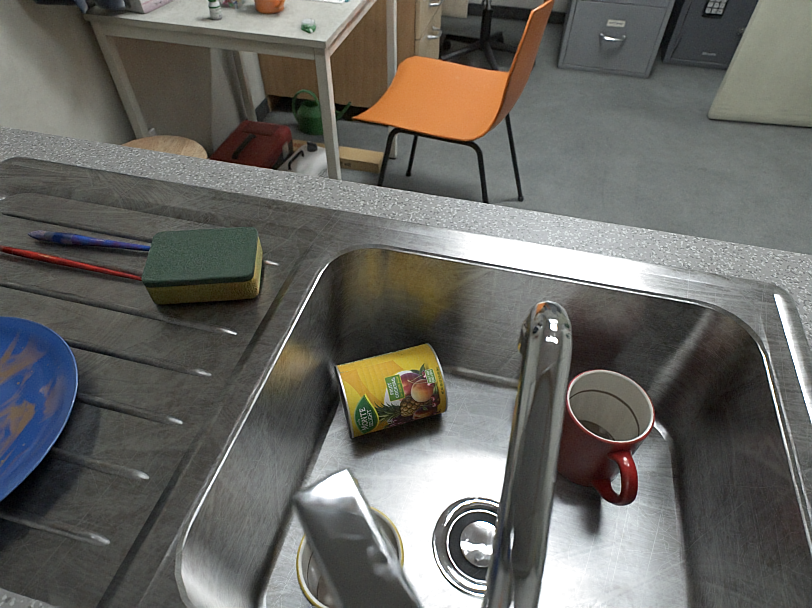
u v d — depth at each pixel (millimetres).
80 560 338
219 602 378
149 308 483
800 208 2070
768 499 395
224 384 428
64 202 587
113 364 441
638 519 513
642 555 491
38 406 401
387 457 554
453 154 2309
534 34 1344
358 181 2168
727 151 2342
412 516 513
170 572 328
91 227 555
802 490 367
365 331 612
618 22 2668
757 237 1951
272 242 545
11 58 1266
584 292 509
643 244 541
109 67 1516
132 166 628
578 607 462
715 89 2739
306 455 538
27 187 600
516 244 534
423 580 475
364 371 536
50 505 362
